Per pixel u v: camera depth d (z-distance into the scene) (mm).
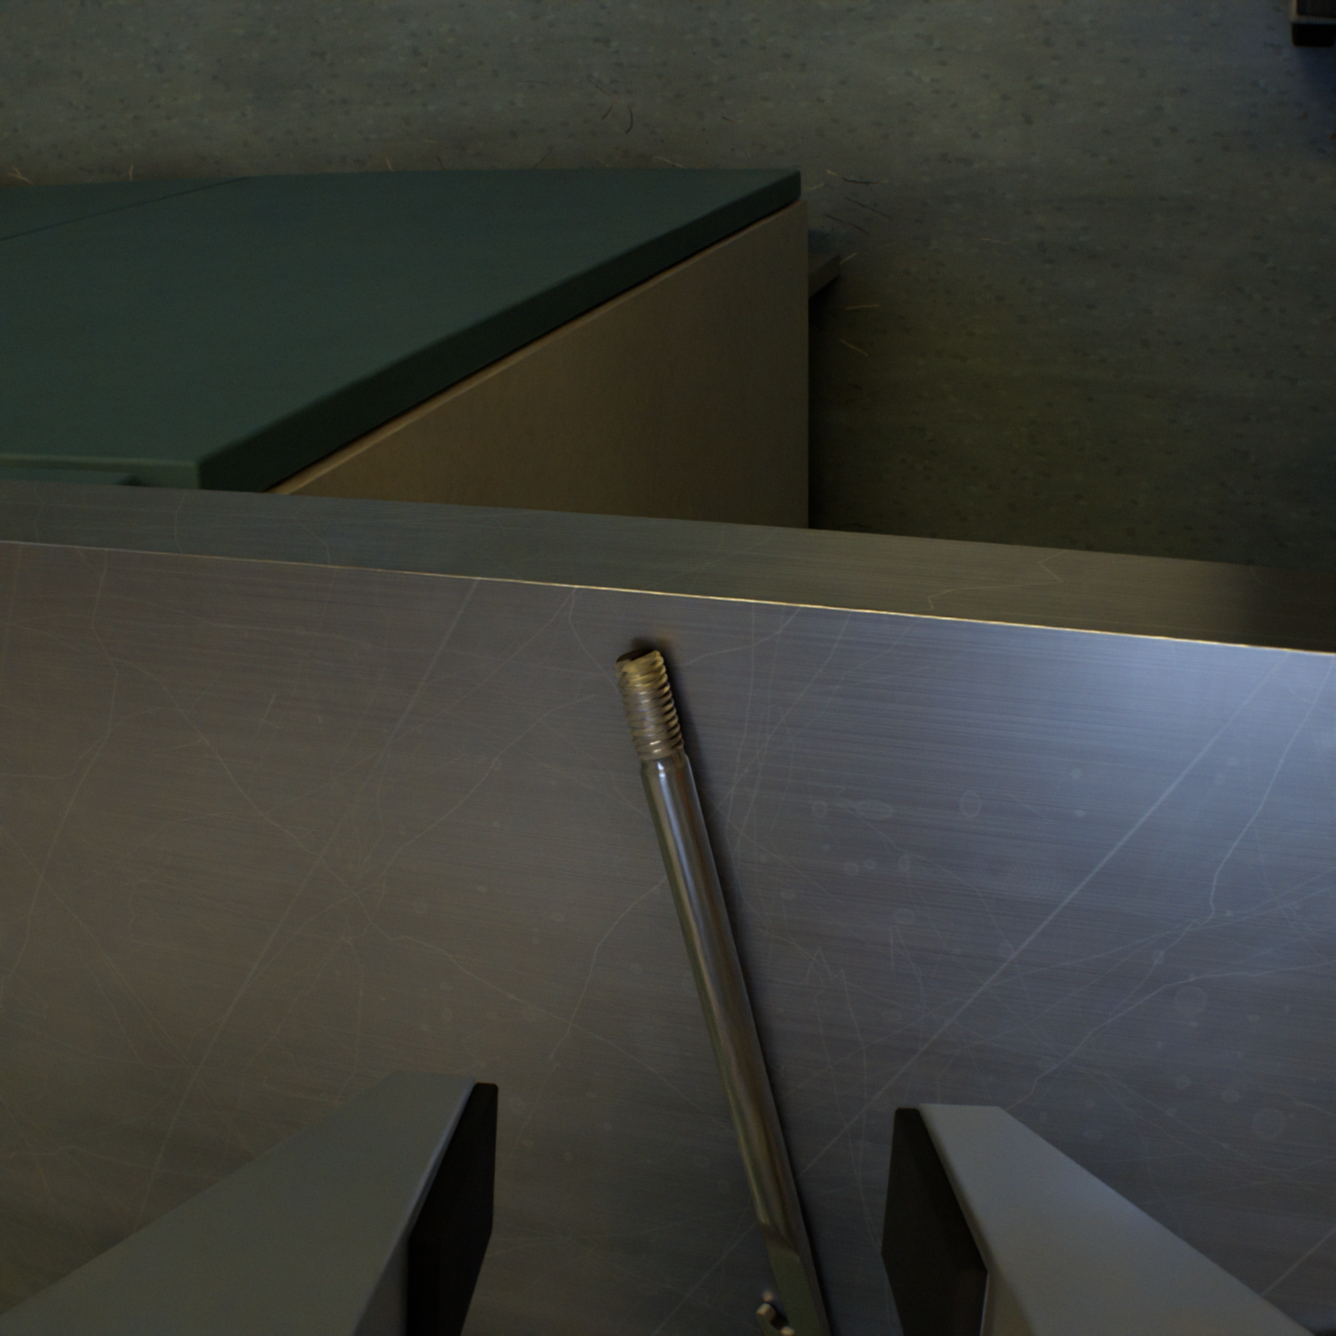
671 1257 303
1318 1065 242
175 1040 321
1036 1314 86
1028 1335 84
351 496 472
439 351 525
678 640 246
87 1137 345
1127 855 238
